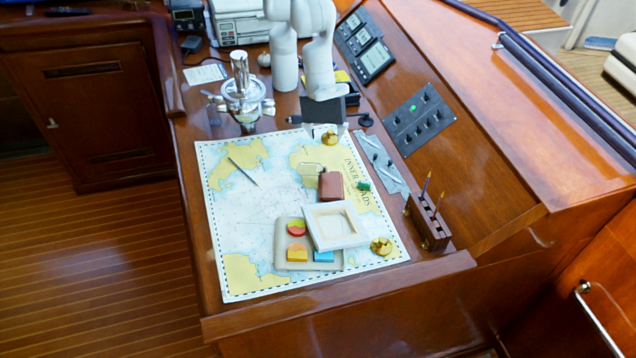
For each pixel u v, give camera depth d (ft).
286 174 4.310
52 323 6.220
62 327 6.197
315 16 3.083
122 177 7.687
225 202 4.032
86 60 5.872
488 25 5.227
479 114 4.208
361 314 3.888
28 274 6.653
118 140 7.009
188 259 7.054
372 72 5.167
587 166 3.800
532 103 4.328
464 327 5.298
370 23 5.520
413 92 4.770
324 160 4.473
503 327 5.894
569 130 4.083
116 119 6.707
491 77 4.600
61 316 6.294
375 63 5.183
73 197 7.619
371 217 4.069
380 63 5.135
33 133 8.031
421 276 3.611
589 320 4.355
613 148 3.770
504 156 3.889
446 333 5.242
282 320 3.300
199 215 3.920
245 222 3.914
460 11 5.445
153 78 6.463
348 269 3.705
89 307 6.414
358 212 4.093
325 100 3.537
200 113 4.762
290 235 3.764
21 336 6.069
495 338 6.235
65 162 7.076
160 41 5.373
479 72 4.659
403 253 3.848
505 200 3.795
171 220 7.494
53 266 6.771
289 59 4.802
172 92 4.788
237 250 3.727
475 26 5.221
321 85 3.400
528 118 4.191
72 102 6.262
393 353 5.162
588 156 3.874
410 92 4.795
